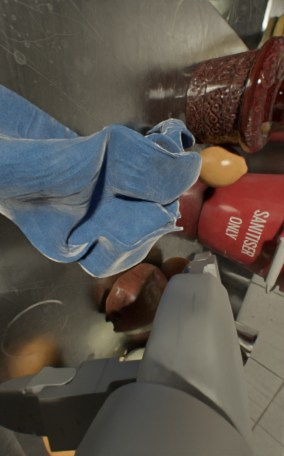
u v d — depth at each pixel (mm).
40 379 101
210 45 240
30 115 124
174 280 123
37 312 183
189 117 246
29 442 236
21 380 106
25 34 113
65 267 189
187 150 280
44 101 131
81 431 86
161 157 153
